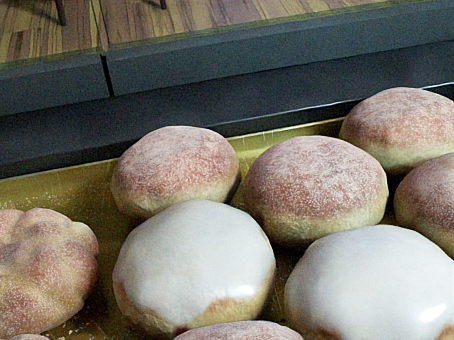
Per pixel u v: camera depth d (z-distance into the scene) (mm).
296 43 440
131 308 254
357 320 219
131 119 414
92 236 318
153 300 246
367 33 448
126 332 280
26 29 2456
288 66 455
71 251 288
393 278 227
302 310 232
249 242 265
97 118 418
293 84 434
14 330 261
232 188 339
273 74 447
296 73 446
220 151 341
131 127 406
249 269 255
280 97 422
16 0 2715
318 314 226
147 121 410
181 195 318
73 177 399
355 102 415
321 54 452
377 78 432
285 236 300
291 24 435
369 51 460
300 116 413
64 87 424
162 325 246
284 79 440
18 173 394
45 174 395
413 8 444
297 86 431
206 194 323
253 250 262
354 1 2429
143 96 436
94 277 291
